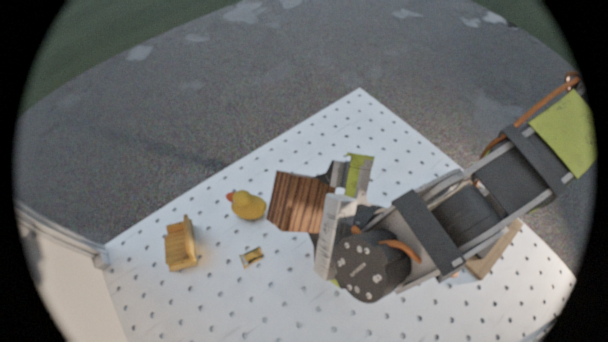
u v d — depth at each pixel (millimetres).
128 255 585
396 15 2686
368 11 2732
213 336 497
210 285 550
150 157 1763
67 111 2067
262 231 613
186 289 546
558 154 200
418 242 220
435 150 723
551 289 508
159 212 644
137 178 1675
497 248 560
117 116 1993
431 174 683
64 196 1612
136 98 2095
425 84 2082
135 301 530
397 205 220
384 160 710
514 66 2231
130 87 2178
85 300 443
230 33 2557
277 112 1951
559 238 1367
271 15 2723
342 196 271
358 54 2307
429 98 1995
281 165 710
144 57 2414
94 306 458
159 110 2005
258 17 2710
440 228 203
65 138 1896
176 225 590
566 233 1378
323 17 2670
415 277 223
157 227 623
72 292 419
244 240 603
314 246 383
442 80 2109
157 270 567
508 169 216
